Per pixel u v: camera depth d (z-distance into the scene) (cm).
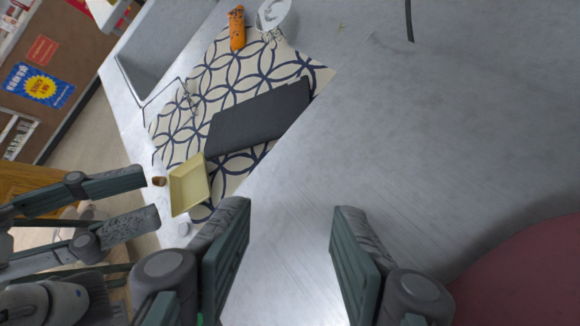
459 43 24.0
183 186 37.7
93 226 16.0
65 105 315.8
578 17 19.9
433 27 25.9
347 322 12.1
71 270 134.4
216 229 7.2
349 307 7.0
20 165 209.2
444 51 24.5
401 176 12.9
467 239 10.7
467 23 24.2
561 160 10.0
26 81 278.0
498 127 11.4
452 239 11.0
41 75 282.8
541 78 19.9
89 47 294.1
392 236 12.2
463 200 11.2
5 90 271.9
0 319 21.3
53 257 14.6
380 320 5.8
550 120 10.5
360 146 14.5
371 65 15.8
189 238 34.6
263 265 15.4
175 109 46.9
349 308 6.9
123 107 59.5
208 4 81.2
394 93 14.5
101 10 130.5
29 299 24.8
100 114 297.9
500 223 10.3
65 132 339.4
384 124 14.2
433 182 12.0
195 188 36.2
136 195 203.3
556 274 6.0
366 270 6.0
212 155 34.3
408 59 14.7
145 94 62.4
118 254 169.2
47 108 305.9
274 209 16.2
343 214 9.1
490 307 6.6
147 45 77.6
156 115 50.1
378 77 15.3
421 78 13.9
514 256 7.2
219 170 35.6
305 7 37.1
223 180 34.6
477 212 10.8
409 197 12.4
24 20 247.2
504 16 22.7
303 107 28.9
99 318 33.0
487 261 8.0
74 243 14.8
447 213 11.4
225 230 7.3
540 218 9.8
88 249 15.0
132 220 17.0
